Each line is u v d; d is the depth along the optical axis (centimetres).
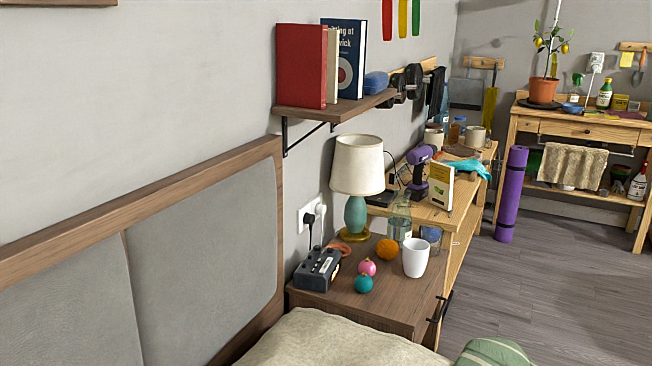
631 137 261.4
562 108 272.2
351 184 150.9
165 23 82.5
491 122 324.1
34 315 61.7
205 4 90.9
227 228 98.4
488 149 262.1
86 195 73.9
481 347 104.2
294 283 135.2
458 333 206.5
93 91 71.7
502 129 328.2
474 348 104.1
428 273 145.6
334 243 159.1
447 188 177.2
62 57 66.2
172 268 85.1
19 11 59.8
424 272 146.1
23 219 65.2
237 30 101.4
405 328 122.8
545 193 329.4
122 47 75.1
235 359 117.6
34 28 61.9
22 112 62.5
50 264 65.5
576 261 268.8
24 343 60.8
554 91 282.9
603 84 292.9
